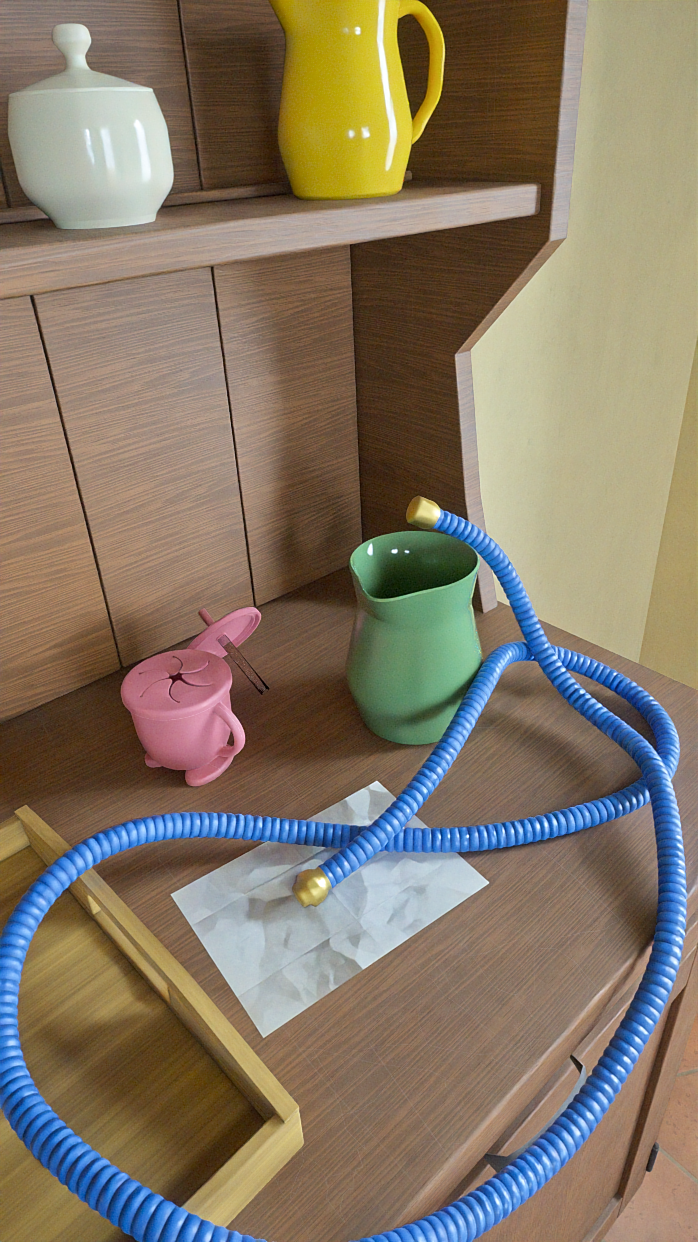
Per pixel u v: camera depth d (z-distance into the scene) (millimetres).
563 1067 584
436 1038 447
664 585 1560
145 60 583
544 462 1161
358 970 485
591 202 1012
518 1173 406
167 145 438
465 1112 412
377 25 491
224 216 464
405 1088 424
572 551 1314
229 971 488
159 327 667
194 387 710
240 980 482
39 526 661
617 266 1102
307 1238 369
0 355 592
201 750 612
